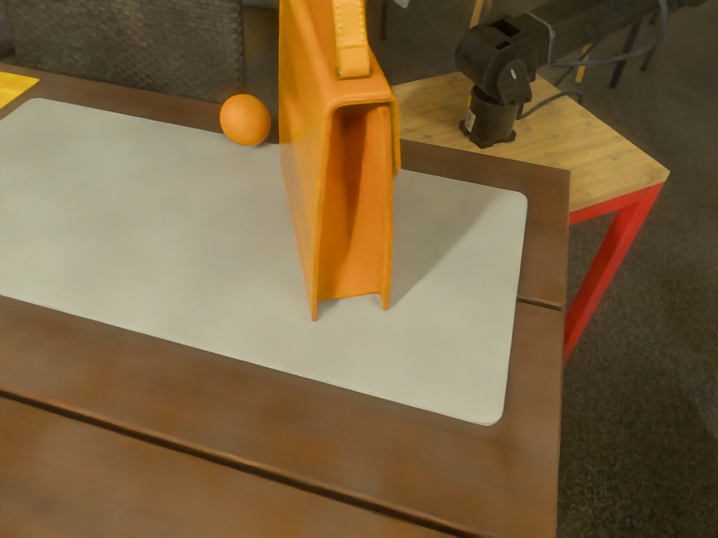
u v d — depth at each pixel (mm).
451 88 794
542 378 401
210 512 331
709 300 1470
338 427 370
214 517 329
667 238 1630
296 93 390
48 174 537
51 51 849
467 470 353
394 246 482
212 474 347
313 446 361
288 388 389
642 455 1168
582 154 692
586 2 622
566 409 1237
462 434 369
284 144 489
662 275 1527
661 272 1535
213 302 434
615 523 1072
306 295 442
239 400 382
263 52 2352
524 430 373
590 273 817
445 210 517
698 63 2397
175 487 341
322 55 325
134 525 325
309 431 368
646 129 2028
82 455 353
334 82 303
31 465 347
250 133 545
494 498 341
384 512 345
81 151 563
